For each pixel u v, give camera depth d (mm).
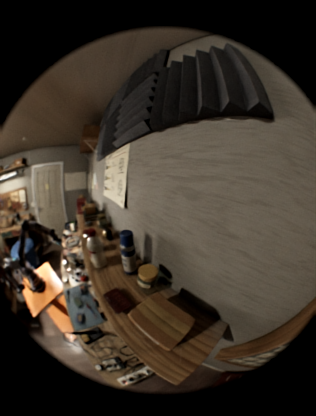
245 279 140
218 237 183
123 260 318
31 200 1053
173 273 293
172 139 223
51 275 516
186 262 250
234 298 153
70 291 457
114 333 297
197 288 232
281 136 62
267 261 110
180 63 97
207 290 208
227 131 132
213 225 189
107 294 232
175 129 211
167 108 169
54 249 1516
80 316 304
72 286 511
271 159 91
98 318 362
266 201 112
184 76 105
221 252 180
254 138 102
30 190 986
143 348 97
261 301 100
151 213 325
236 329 124
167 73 140
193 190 210
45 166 1171
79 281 593
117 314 178
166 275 321
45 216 1440
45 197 1370
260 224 123
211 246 196
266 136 84
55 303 395
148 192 321
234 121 115
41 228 428
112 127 436
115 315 179
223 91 81
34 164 908
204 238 207
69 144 1423
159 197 288
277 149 77
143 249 402
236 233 156
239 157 132
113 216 629
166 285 321
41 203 1303
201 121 161
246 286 136
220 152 154
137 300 248
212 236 193
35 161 905
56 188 1558
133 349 89
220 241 181
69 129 833
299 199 64
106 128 517
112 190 569
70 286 501
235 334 119
